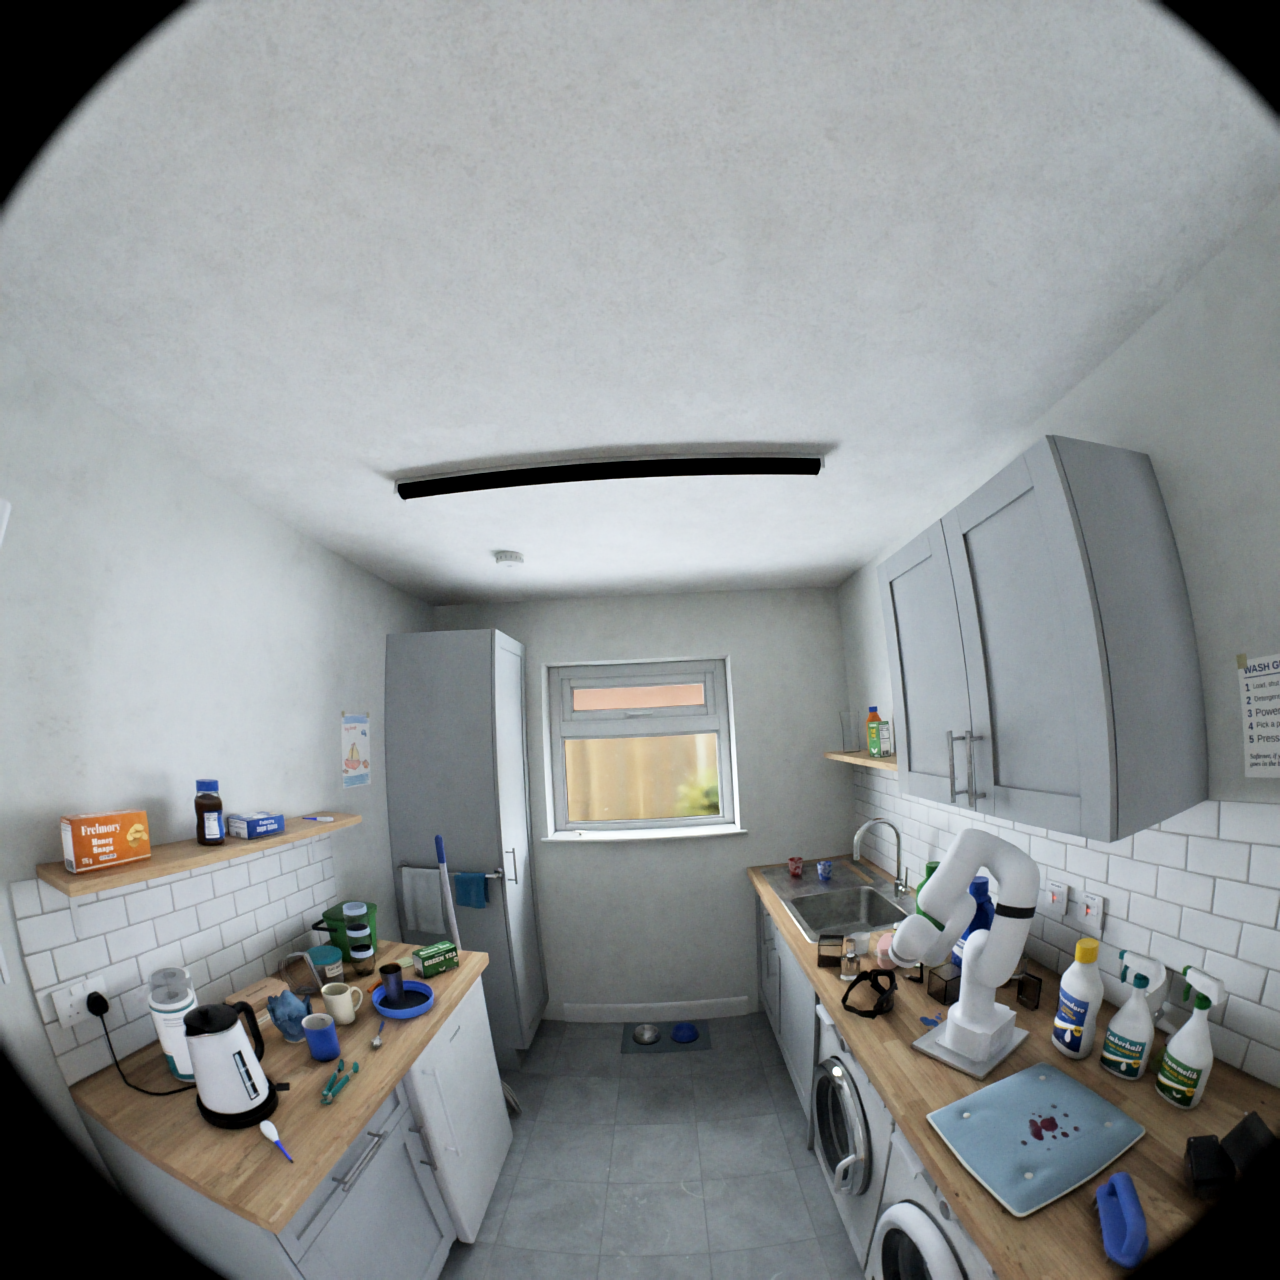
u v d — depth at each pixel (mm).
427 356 775
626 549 1932
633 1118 1394
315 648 1517
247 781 1094
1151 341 595
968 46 242
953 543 1015
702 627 2608
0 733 351
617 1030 2085
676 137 421
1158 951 578
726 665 2700
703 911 2321
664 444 1185
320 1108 525
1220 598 547
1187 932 521
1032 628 772
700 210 538
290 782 1296
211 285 456
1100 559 626
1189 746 568
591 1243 746
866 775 2298
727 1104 1463
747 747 2493
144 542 762
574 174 465
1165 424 619
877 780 2165
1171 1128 266
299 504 1241
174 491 849
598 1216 865
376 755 1880
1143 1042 431
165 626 838
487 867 1873
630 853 2374
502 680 2153
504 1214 826
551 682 2702
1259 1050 255
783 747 2496
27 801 387
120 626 692
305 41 188
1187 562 620
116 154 175
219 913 851
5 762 352
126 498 692
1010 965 647
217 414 755
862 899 1858
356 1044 772
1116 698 582
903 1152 565
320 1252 272
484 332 743
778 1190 954
